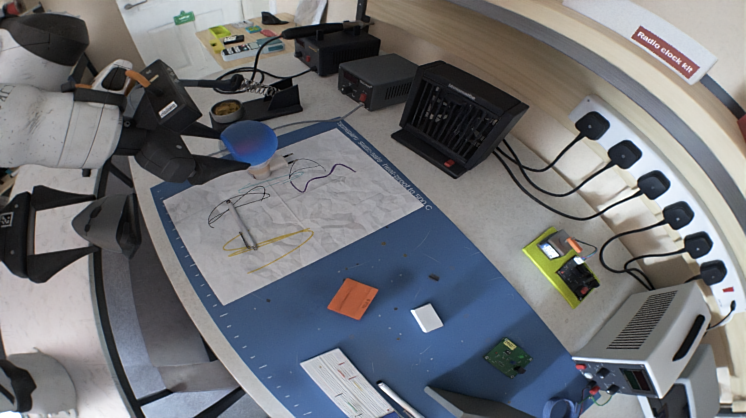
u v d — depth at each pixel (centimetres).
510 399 30.0
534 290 39.4
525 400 29.8
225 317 33.7
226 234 39.6
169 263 36.6
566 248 38.1
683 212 25.4
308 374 31.0
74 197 24.6
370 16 60.0
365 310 35.0
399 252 40.7
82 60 102.9
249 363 30.9
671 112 11.7
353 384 30.1
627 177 36.7
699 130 9.6
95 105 15.7
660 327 23.4
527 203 47.3
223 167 29.8
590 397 29.0
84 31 13.1
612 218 47.0
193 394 88.8
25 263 17.3
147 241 92.9
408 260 40.3
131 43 128.7
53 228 37.9
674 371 18.0
